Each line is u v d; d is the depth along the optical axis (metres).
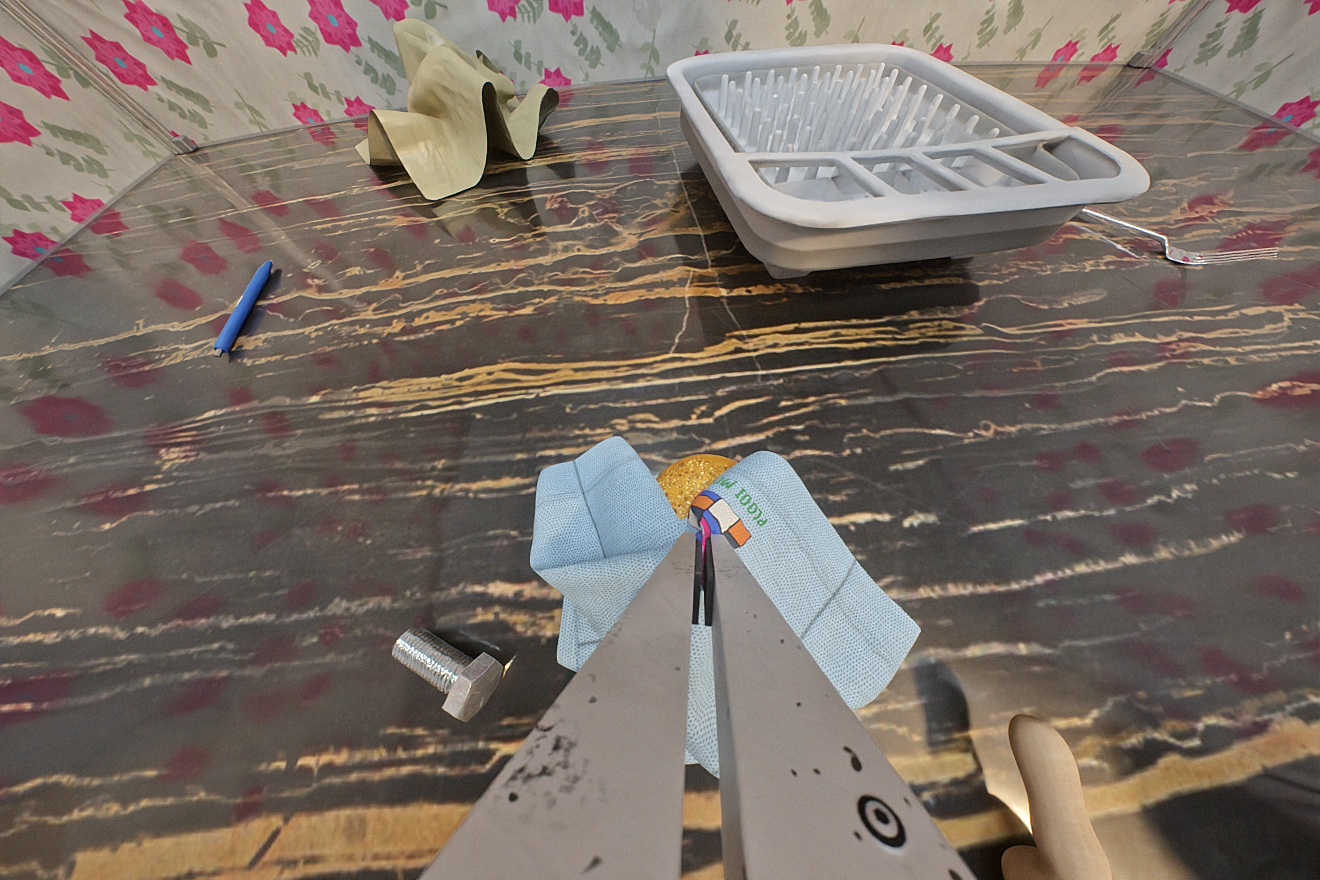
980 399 0.191
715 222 0.283
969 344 0.211
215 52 0.374
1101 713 0.121
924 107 0.280
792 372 0.205
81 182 0.359
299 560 0.163
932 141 0.214
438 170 0.329
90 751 0.126
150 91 0.393
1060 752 0.097
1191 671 0.125
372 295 0.259
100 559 0.166
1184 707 0.120
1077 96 0.412
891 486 0.169
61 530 0.175
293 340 0.240
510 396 0.205
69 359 0.246
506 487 0.178
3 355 0.254
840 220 0.158
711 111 0.254
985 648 0.134
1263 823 0.103
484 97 0.296
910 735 0.122
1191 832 0.103
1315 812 0.103
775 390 0.199
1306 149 0.339
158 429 0.207
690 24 0.415
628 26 0.411
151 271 0.300
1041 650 0.132
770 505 0.122
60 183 0.343
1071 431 0.179
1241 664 0.125
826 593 0.123
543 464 0.183
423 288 0.259
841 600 0.124
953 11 0.418
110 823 0.115
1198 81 0.428
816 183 0.216
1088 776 0.113
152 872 0.109
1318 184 0.301
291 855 0.112
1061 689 0.126
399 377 0.217
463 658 0.132
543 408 0.200
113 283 0.295
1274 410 0.180
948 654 0.134
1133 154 0.332
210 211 0.351
